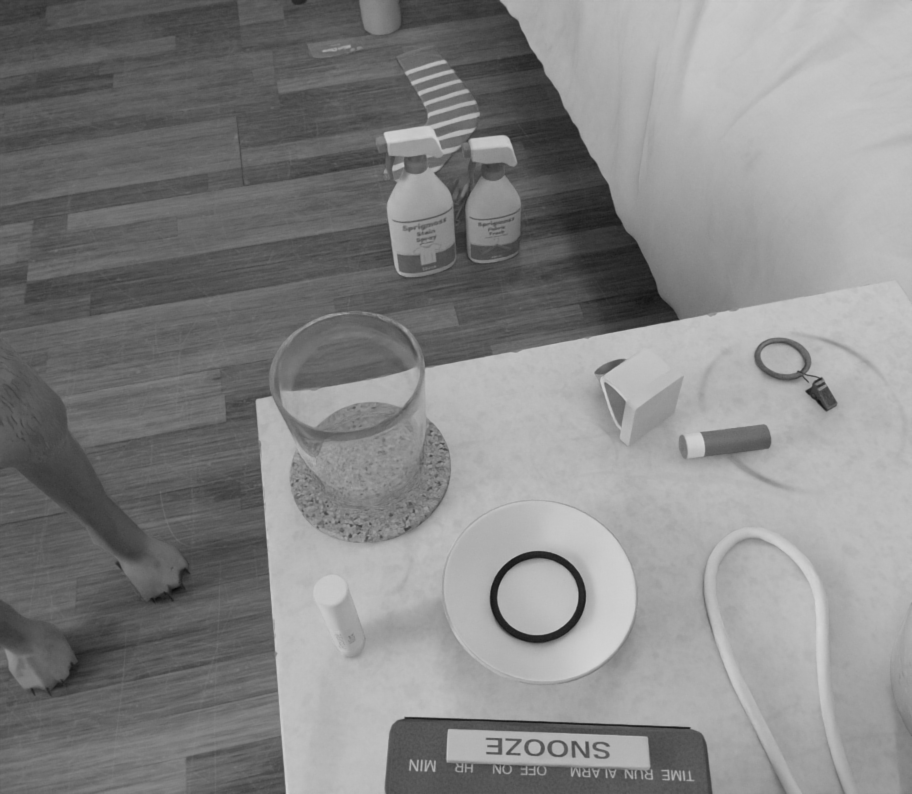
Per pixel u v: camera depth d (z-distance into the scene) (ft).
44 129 5.245
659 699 1.404
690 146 3.011
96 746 3.150
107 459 3.862
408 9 5.835
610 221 4.605
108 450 3.890
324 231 4.651
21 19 5.974
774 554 1.541
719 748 1.358
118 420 3.983
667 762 1.133
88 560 3.581
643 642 1.459
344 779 1.354
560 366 1.802
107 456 3.871
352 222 4.683
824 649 1.421
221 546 3.591
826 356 1.788
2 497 3.771
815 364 1.778
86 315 4.363
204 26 5.814
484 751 1.138
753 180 2.614
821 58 2.560
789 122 2.528
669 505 1.604
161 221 4.739
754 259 2.710
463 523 1.599
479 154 3.938
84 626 3.417
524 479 1.648
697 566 1.533
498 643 1.434
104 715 3.213
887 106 2.364
